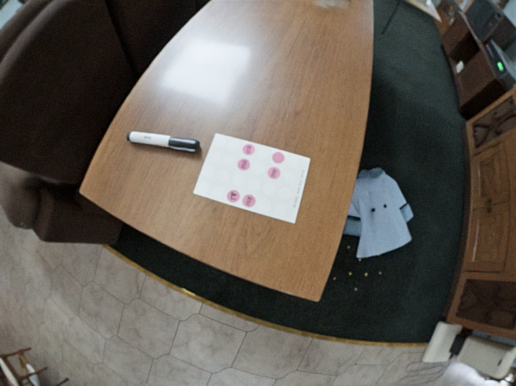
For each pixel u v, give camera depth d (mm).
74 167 574
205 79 355
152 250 966
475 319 551
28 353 573
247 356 828
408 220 1006
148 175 306
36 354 605
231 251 280
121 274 921
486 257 679
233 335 862
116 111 731
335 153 320
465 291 732
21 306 736
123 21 477
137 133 309
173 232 285
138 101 344
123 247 962
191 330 860
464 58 1235
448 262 943
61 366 641
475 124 1014
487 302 523
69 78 382
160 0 563
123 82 674
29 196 423
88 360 721
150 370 764
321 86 354
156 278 925
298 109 339
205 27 401
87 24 334
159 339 833
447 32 1312
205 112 336
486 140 892
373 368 781
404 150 1135
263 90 349
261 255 279
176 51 379
